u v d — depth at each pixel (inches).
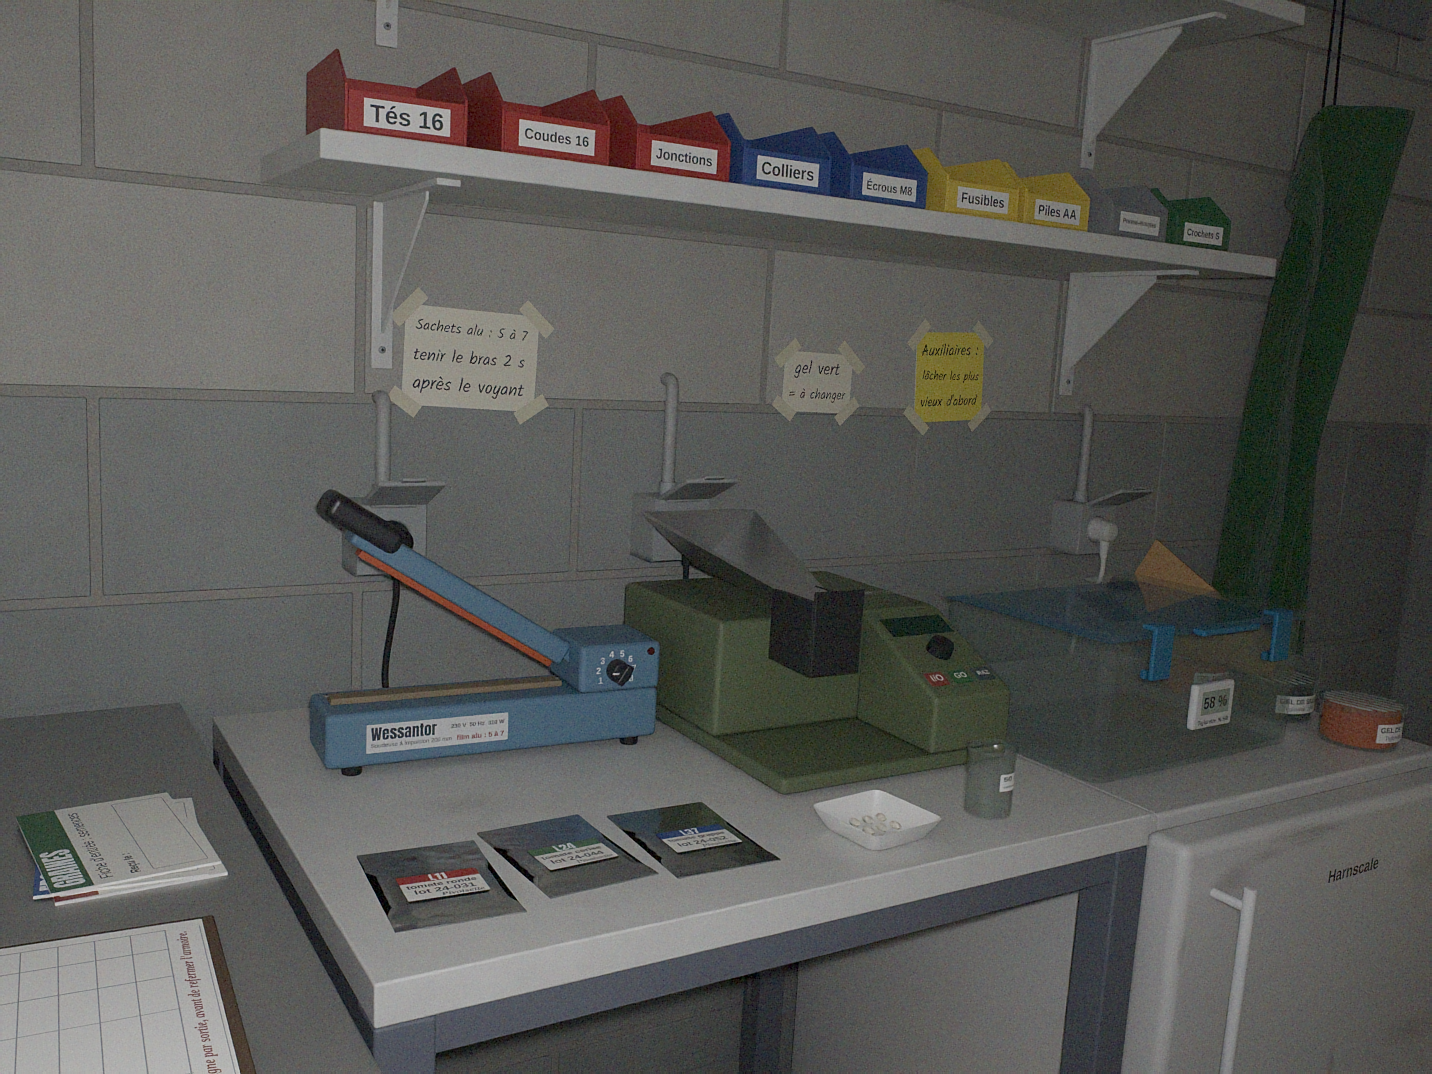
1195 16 61.88
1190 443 77.41
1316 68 78.04
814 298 61.08
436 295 51.34
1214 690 52.29
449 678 54.34
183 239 46.07
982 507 69.12
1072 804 44.12
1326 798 50.16
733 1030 65.86
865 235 54.75
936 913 38.94
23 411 44.25
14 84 42.51
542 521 55.45
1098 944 43.86
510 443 54.07
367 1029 30.05
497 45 50.98
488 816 40.09
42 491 44.97
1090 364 71.73
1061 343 70.26
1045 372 69.97
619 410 56.56
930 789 44.89
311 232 48.39
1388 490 89.62
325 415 49.79
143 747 42.39
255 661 49.90
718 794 43.23
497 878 35.41
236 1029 25.48
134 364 45.88
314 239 48.49
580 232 54.19
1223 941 46.08
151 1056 24.25
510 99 51.63
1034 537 71.60
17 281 43.51
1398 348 87.47
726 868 36.98
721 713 46.72
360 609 51.92
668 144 46.04
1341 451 85.85
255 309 47.77
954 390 66.59
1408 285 86.90
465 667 54.65
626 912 33.86
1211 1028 46.59
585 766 45.33
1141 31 64.75
